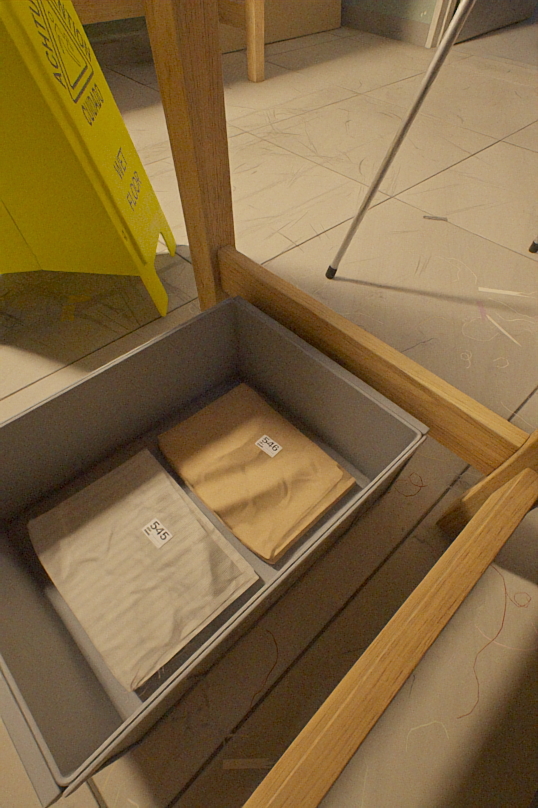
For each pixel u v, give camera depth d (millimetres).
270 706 418
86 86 562
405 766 394
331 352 497
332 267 825
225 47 1786
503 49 1950
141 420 576
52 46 489
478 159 1227
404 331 761
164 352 517
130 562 462
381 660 268
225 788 382
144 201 722
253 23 1446
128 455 583
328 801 379
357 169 1165
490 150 1268
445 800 382
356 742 243
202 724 409
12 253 660
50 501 539
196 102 400
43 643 372
